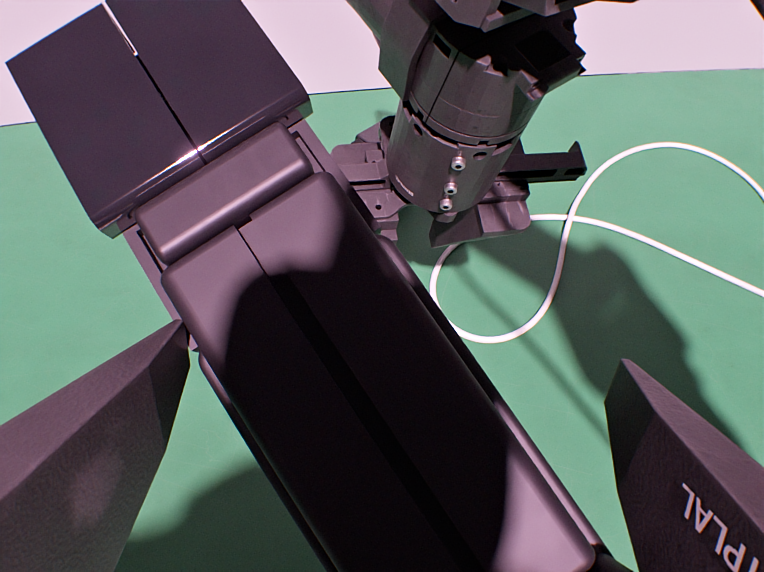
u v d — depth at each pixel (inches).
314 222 3.77
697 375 17.23
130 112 4.08
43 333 17.58
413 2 7.93
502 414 3.82
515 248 20.22
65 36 4.23
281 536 14.16
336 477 3.45
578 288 19.20
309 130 4.33
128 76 4.14
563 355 17.59
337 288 3.68
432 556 3.35
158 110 4.08
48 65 4.18
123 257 19.54
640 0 24.46
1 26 20.72
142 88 4.12
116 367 3.26
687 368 17.37
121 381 3.13
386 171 11.79
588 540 3.64
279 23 22.77
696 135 24.59
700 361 17.53
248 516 14.44
